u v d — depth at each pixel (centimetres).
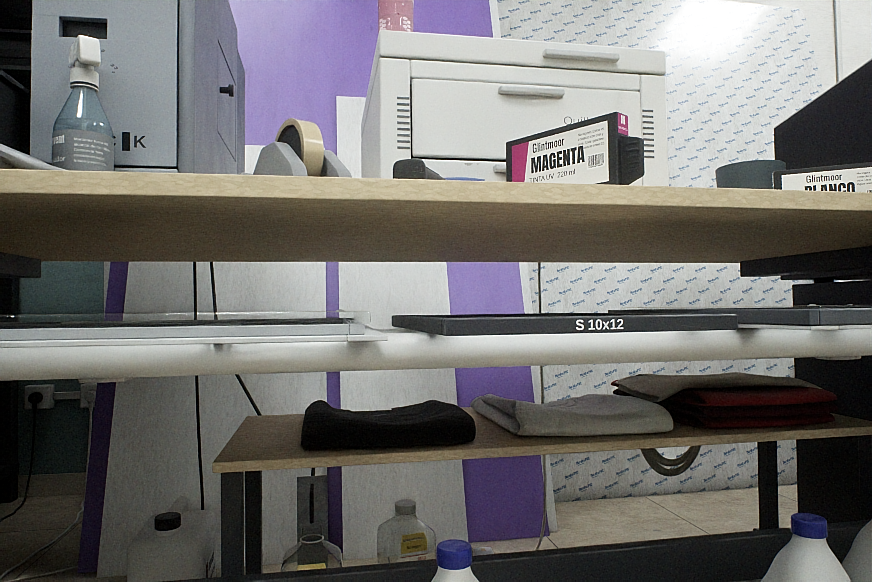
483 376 182.4
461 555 72.6
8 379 51.9
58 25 85.9
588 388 212.0
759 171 113.1
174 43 88.6
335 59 209.6
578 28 249.8
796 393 113.3
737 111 253.3
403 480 165.1
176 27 88.7
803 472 157.7
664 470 149.1
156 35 88.2
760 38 265.6
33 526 182.4
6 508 199.5
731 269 233.8
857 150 139.0
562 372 211.8
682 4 262.7
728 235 93.5
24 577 146.9
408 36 87.9
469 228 82.1
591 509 193.3
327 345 55.9
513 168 81.8
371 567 87.6
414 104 87.6
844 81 142.3
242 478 93.8
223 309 173.3
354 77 208.6
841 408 145.9
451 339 58.2
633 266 226.8
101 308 218.8
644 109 94.5
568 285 220.3
